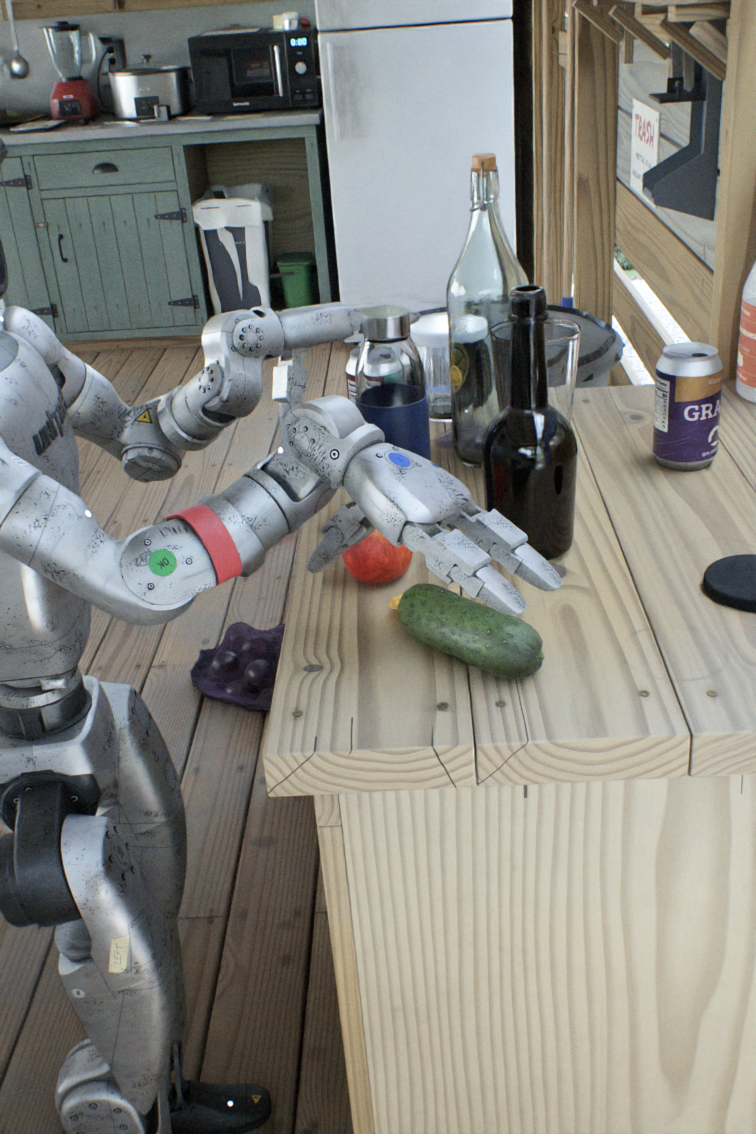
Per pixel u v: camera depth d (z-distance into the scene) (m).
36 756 1.094
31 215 4.692
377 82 4.298
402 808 0.860
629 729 0.813
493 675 0.885
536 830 0.869
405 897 0.900
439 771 0.819
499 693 0.863
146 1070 1.179
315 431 0.882
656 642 0.917
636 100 2.290
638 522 1.105
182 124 4.499
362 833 0.871
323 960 1.847
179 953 1.457
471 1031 0.968
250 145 5.109
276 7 4.849
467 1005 0.954
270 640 2.522
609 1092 1.001
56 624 1.018
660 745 0.807
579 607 0.969
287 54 4.539
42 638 1.015
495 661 0.856
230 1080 1.657
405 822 0.866
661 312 5.008
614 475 1.208
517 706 0.847
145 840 1.326
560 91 3.359
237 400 1.139
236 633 2.565
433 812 0.862
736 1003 0.950
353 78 4.292
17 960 1.890
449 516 0.862
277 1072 1.664
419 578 1.033
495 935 0.918
